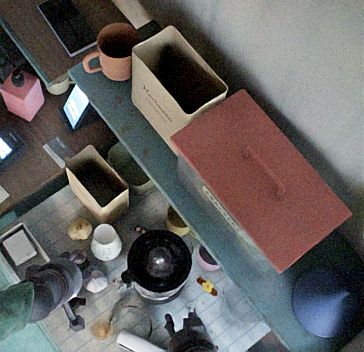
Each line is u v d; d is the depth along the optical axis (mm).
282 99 956
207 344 1047
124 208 1554
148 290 1351
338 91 815
